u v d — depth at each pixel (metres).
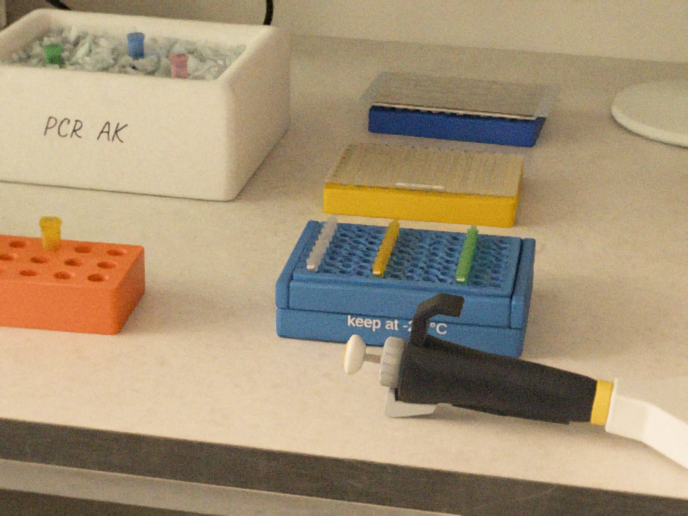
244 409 0.843
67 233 1.056
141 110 1.098
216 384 0.867
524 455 0.805
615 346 0.921
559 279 1.006
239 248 1.040
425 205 1.085
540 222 1.093
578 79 1.400
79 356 0.894
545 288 0.993
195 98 1.088
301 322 0.913
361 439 0.816
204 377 0.875
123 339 0.915
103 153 1.115
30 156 1.126
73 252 0.954
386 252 0.943
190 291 0.977
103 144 1.113
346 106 1.316
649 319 0.955
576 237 1.069
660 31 1.450
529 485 0.786
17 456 0.836
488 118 1.239
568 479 0.785
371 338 0.910
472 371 0.814
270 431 0.822
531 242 0.967
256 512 0.857
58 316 0.919
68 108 1.108
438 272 0.918
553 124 1.286
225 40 1.226
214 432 0.820
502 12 1.471
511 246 0.956
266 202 1.115
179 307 0.956
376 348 0.912
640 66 1.441
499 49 1.482
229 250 1.036
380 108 1.256
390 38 1.499
